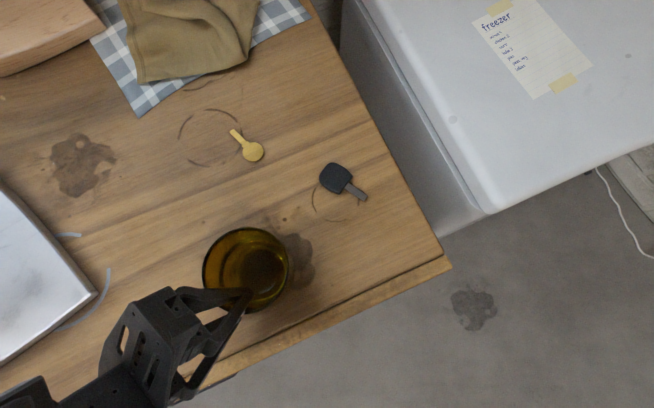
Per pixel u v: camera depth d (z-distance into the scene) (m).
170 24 0.459
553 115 0.511
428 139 0.587
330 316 0.391
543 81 0.524
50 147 0.435
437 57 0.532
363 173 0.433
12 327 0.370
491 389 1.201
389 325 1.246
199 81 0.461
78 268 0.396
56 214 0.415
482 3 0.557
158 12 0.465
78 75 0.460
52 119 0.444
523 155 0.495
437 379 1.206
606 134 0.505
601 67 0.531
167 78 0.459
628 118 0.511
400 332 1.241
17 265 0.385
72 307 0.375
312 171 0.433
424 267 0.406
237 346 0.383
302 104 0.455
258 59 0.470
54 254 0.388
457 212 0.601
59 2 0.456
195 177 0.429
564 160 0.494
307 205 0.422
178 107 0.451
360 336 1.236
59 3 0.456
